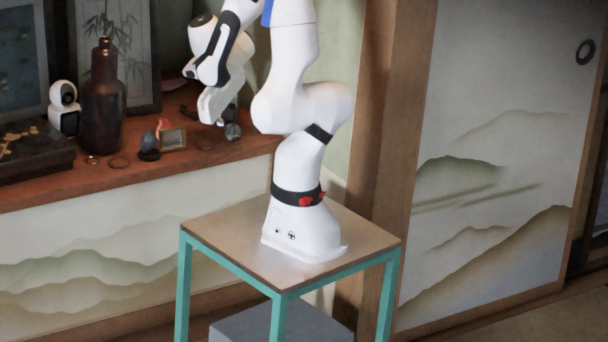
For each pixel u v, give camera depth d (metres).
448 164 3.981
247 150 4.053
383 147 3.758
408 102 3.741
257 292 4.336
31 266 3.830
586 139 4.277
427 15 3.650
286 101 3.396
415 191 3.952
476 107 3.949
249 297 4.326
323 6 3.838
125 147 3.984
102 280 3.987
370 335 4.040
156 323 4.161
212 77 3.777
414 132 3.800
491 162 4.079
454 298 4.239
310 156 3.481
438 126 3.896
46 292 3.894
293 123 3.413
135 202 3.939
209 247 3.549
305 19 3.407
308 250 3.514
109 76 3.849
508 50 3.927
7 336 3.881
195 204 4.062
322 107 3.437
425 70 3.727
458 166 4.008
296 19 3.399
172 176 3.974
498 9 0.097
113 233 3.941
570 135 4.229
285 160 3.489
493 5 0.097
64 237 3.852
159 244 4.049
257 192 4.174
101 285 3.993
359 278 3.944
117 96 3.861
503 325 4.322
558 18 0.095
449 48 3.797
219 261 3.536
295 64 3.405
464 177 4.041
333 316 4.089
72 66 4.033
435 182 3.982
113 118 3.878
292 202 3.515
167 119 4.138
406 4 3.594
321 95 3.441
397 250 3.635
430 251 4.091
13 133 3.850
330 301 4.090
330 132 3.478
